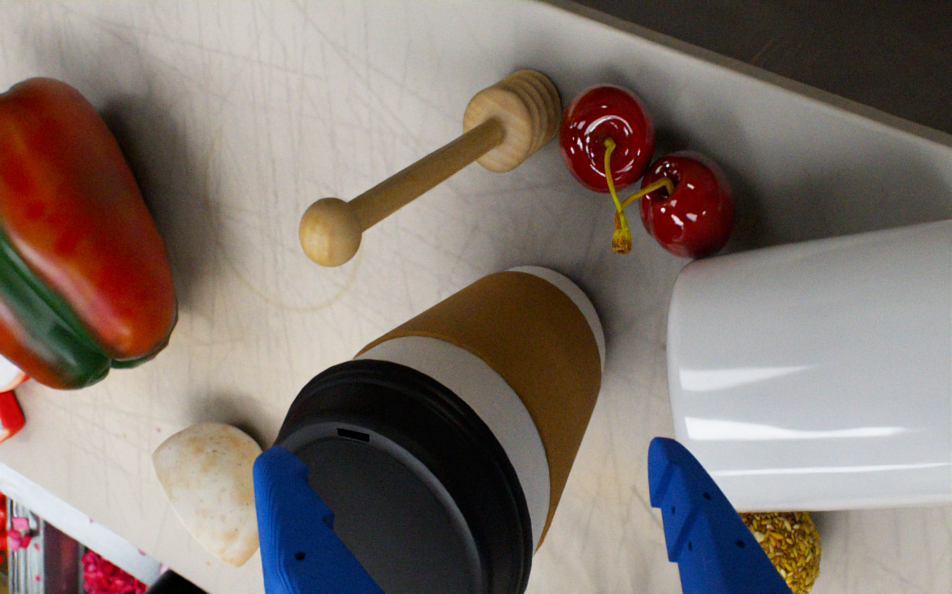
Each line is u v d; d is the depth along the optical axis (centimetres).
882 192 23.9
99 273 29.8
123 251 30.3
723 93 24.8
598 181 24.7
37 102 29.7
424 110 28.8
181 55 32.2
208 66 31.8
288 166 31.7
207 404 37.3
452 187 29.2
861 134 23.7
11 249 29.2
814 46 50.1
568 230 28.0
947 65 53.5
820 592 28.3
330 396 20.4
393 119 29.4
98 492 42.2
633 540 30.6
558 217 28.0
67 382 31.4
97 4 33.0
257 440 36.7
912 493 20.7
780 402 20.8
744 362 21.1
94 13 33.2
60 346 30.7
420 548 20.3
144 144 34.2
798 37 51.1
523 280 26.5
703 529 16.5
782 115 24.3
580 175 24.9
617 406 29.2
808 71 45.3
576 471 30.7
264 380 35.5
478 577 19.6
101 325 30.2
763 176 25.0
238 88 31.6
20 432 43.2
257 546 34.9
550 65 26.6
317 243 18.2
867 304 20.2
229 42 31.1
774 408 20.8
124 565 45.6
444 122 28.6
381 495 20.2
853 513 27.0
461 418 19.8
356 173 30.6
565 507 31.4
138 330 30.6
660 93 25.5
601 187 24.9
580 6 26.7
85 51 34.0
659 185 23.9
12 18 35.0
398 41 28.4
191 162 33.5
